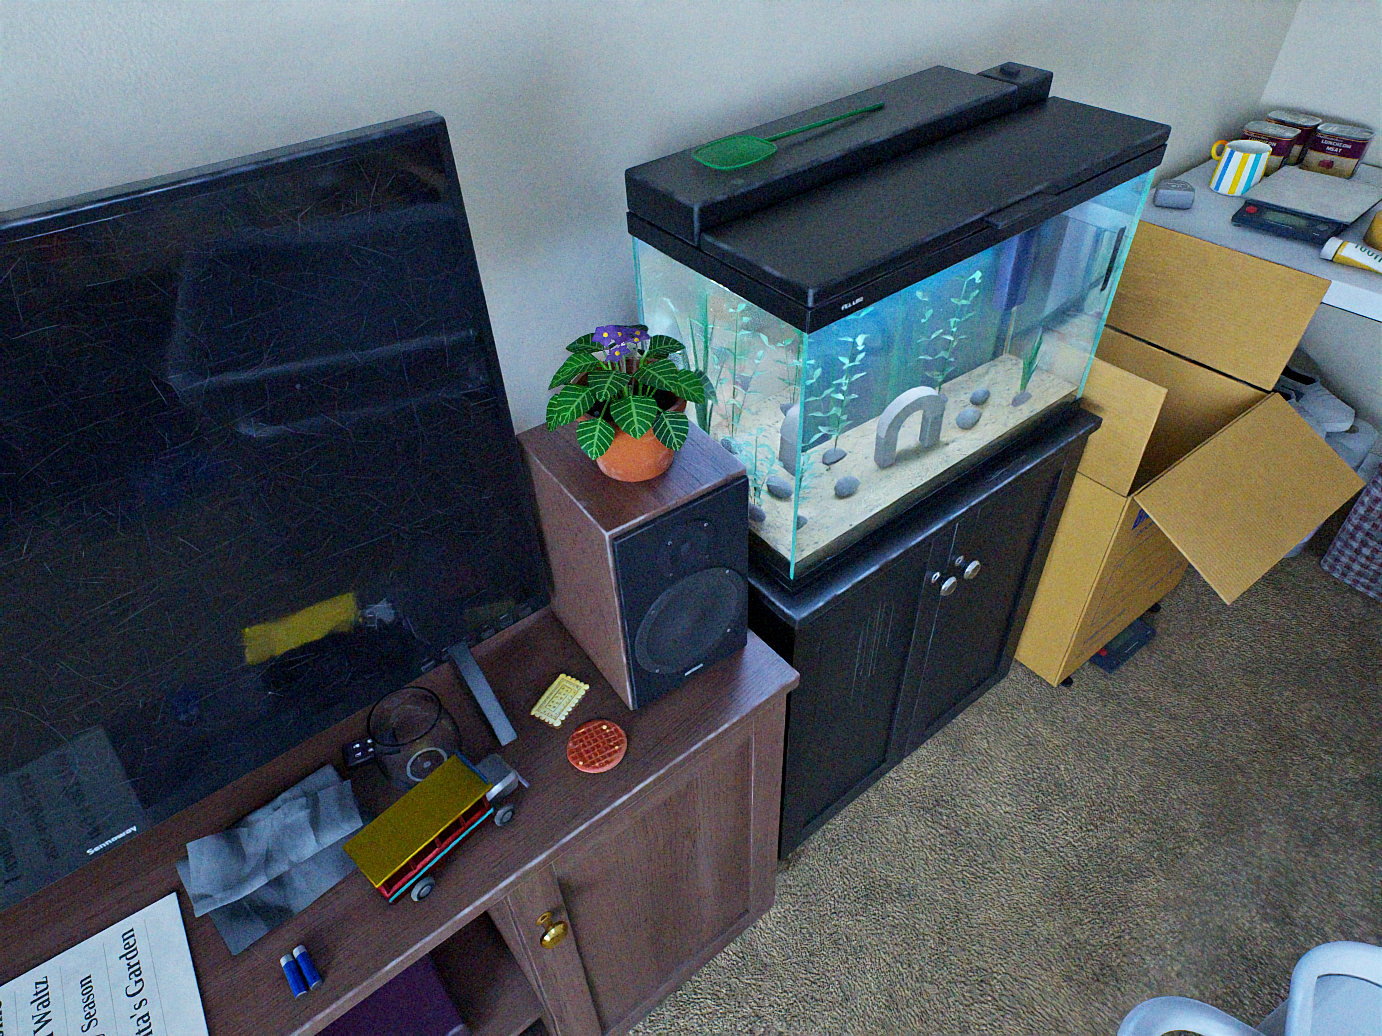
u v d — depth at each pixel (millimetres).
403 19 862
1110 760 1746
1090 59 1598
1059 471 1421
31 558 671
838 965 1481
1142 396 1362
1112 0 1548
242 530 764
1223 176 1888
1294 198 1784
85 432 648
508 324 1114
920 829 1651
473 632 1012
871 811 1681
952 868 1595
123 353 636
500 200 1020
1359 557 2008
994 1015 1420
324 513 806
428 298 759
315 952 842
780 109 1210
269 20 796
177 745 840
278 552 798
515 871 892
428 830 854
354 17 836
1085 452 1496
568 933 1057
